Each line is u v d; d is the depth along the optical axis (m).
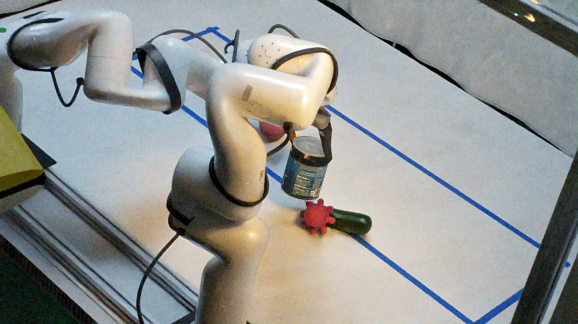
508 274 2.585
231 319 2.129
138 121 2.815
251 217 1.989
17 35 2.307
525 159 2.955
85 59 2.990
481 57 3.092
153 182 2.639
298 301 2.408
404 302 2.458
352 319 2.391
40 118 2.761
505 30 3.018
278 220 2.604
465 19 3.111
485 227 2.706
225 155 1.878
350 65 3.177
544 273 1.498
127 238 2.438
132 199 2.580
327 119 2.383
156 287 2.373
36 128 2.727
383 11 3.280
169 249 2.470
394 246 2.598
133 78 2.957
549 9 1.379
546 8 1.382
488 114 3.094
